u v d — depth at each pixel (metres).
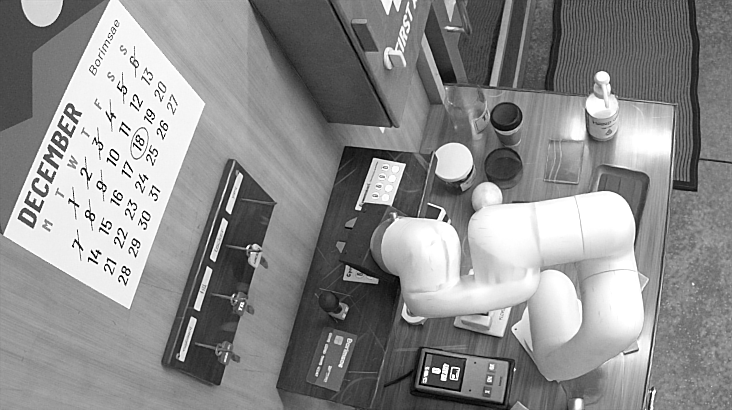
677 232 2.186
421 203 1.069
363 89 0.971
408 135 1.475
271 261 0.977
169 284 0.760
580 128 1.466
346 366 1.009
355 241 0.981
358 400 0.985
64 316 0.611
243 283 0.887
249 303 0.932
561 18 2.642
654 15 2.529
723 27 2.426
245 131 0.874
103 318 0.662
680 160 2.273
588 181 1.413
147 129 0.696
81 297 0.631
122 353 0.694
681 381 1.994
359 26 0.841
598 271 0.871
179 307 0.778
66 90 0.584
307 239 1.077
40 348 0.584
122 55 0.646
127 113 0.664
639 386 1.218
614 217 0.805
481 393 1.262
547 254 0.829
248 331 0.937
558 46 2.594
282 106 0.955
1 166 0.525
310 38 0.885
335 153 1.138
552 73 2.553
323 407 1.213
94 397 0.657
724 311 2.034
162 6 0.691
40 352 0.585
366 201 1.111
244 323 0.925
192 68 0.754
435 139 1.560
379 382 0.978
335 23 0.840
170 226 0.752
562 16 2.646
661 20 2.511
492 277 0.845
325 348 1.030
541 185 1.441
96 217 0.640
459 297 0.859
